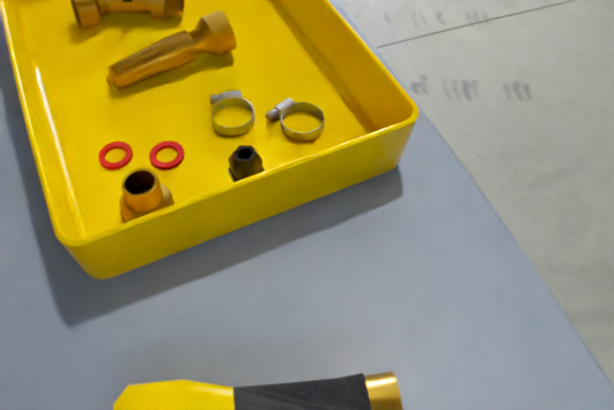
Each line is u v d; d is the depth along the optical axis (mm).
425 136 497
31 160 479
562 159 1474
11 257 427
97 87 520
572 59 1689
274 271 425
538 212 1382
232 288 417
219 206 405
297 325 402
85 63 538
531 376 382
